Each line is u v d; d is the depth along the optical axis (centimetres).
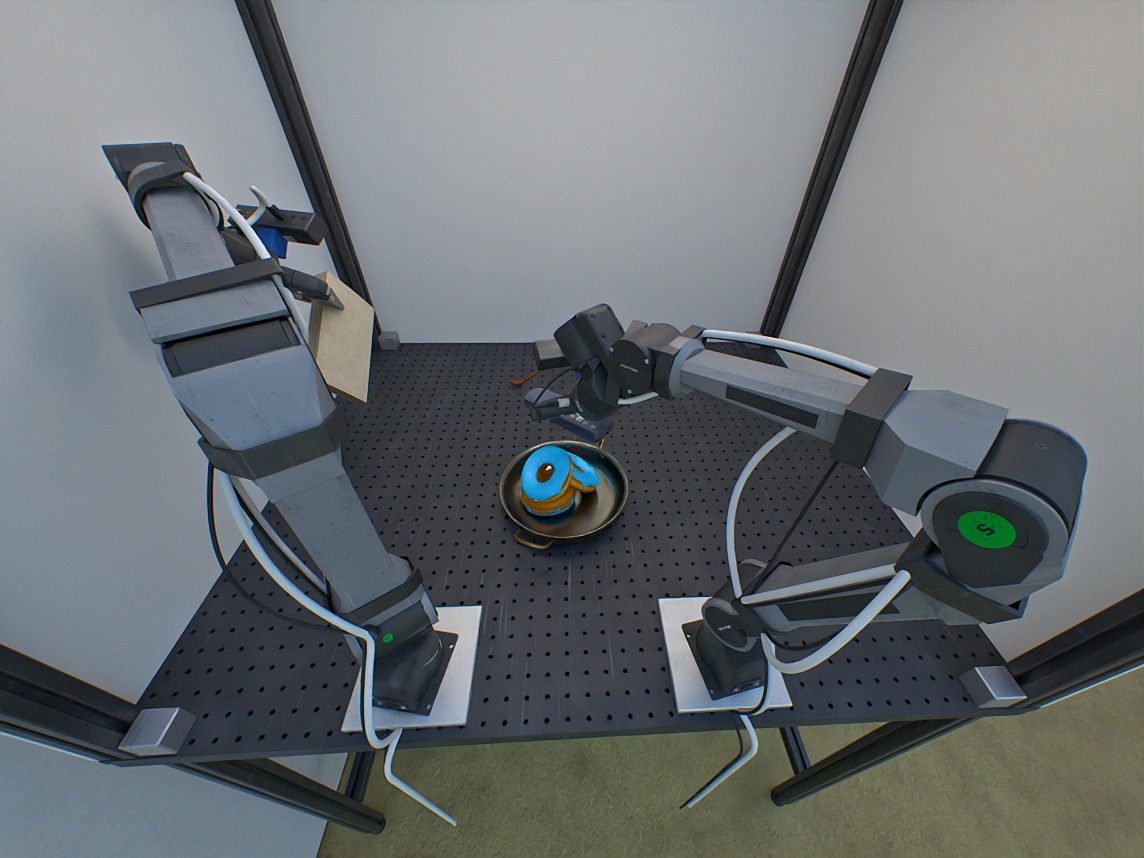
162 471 54.5
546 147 86.7
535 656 56.0
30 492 41.2
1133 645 41.5
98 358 47.3
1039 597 53.1
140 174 36.6
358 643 41.5
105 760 46.9
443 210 93.4
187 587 57.9
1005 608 25.2
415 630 44.9
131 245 51.2
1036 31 52.6
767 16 75.6
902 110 72.9
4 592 39.2
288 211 54.1
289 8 71.8
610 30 75.6
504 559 66.5
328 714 50.6
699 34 76.6
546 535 64.7
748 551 68.9
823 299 95.3
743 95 82.8
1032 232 53.2
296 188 83.2
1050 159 51.2
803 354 33.6
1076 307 48.8
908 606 30.4
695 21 75.5
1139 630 41.0
